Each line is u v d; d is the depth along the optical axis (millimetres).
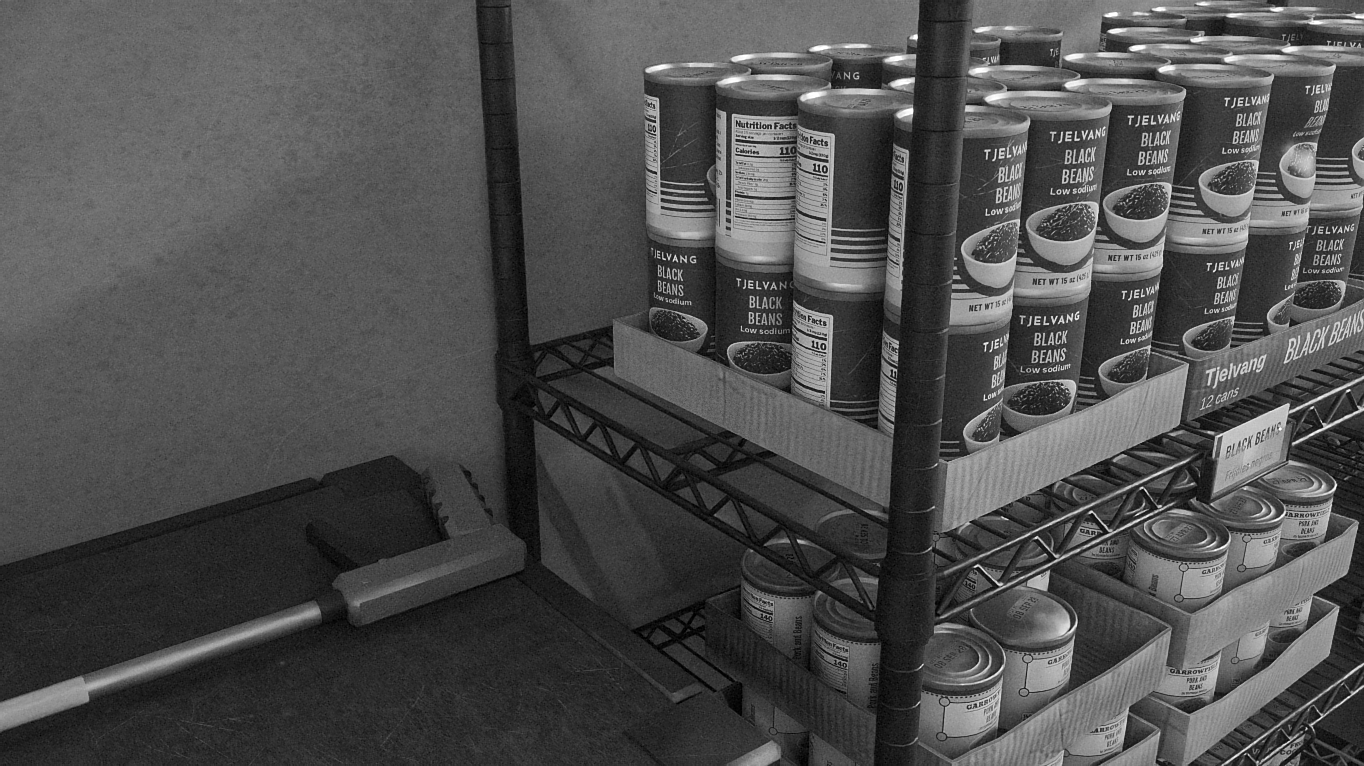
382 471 970
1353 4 1751
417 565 790
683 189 894
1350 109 942
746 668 978
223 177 881
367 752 664
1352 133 949
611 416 1157
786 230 841
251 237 905
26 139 799
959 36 595
